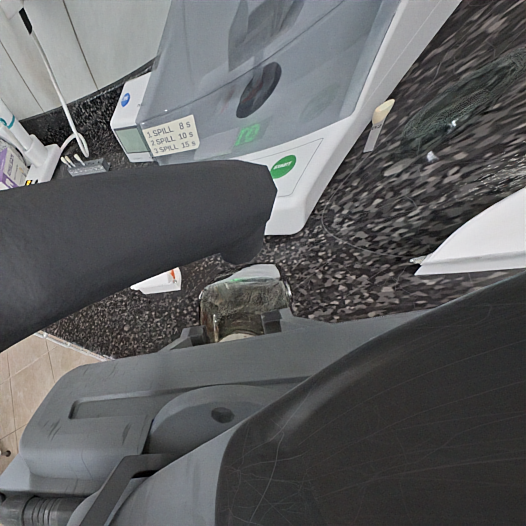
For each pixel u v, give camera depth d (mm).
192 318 436
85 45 606
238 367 115
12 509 109
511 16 374
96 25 577
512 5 378
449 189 339
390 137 378
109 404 129
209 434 90
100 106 667
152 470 55
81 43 607
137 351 474
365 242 349
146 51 564
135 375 139
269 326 160
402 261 330
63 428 121
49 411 138
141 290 489
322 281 356
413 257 328
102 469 103
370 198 363
